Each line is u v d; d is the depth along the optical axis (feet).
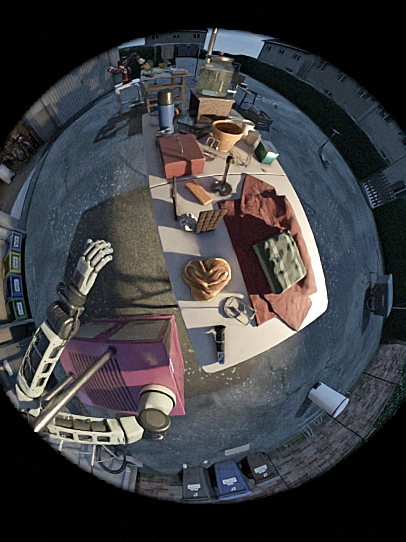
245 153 1.843
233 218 1.654
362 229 6.127
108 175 3.761
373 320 5.850
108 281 3.524
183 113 1.791
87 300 3.333
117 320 2.994
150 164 1.575
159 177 1.576
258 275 1.606
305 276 1.687
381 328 6.477
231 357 1.505
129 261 3.686
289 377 4.118
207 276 1.410
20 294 2.166
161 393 1.520
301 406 4.103
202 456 2.937
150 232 3.855
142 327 2.456
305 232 1.855
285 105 7.158
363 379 4.725
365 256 5.865
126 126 4.048
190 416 3.373
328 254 4.933
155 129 1.652
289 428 3.860
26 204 2.775
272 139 5.257
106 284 3.505
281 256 1.551
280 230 1.722
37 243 2.982
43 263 3.025
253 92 3.752
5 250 1.715
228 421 3.537
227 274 1.452
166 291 3.780
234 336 1.536
